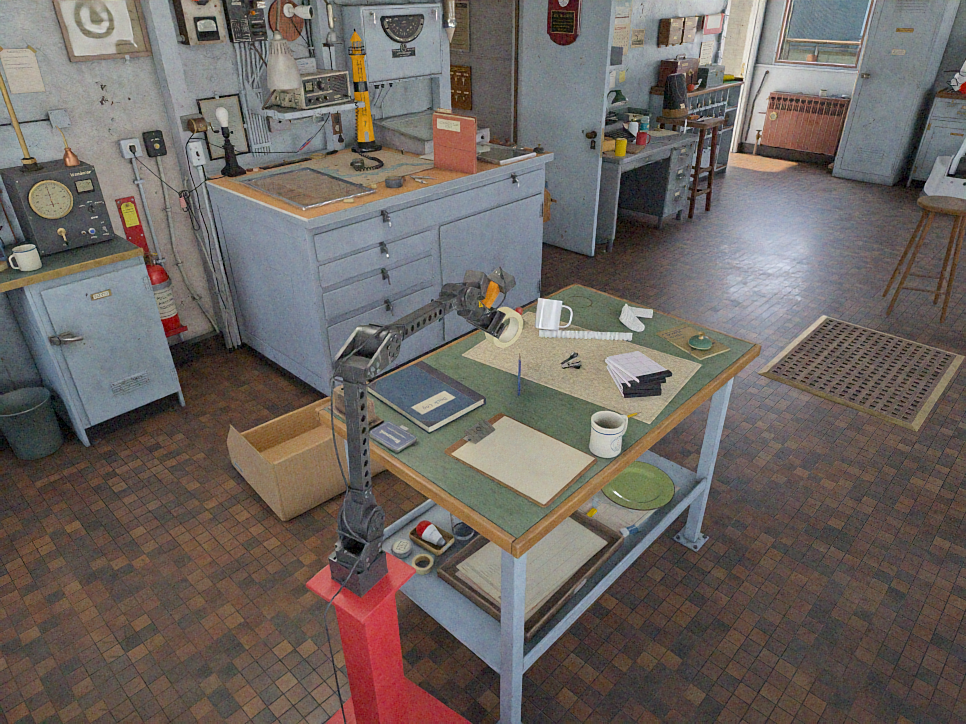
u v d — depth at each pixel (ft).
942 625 7.223
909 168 23.209
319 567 7.997
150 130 10.626
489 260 12.550
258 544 8.330
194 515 8.791
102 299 9.471
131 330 9.928
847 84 23.539
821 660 6.863
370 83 12.614
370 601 4.686
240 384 11.642
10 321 10.125
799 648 6.987
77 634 7.198
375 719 5.480
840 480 9.315
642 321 7.428
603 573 6.651
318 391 11.220
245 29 11.010
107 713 6.417
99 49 9.723
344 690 6.609
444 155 11.495
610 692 6.571
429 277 11.550
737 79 22.542
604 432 5.179
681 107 18.911
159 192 11.060
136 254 9.556
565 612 6.244
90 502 9.024
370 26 12.193
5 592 7.700
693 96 20.727
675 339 7.012
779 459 9.730
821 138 24.353
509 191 12.302
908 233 18.249
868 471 9.480
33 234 9.193
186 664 6.872
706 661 6.862
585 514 7.221
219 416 10.789
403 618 7.350
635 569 7.937
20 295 9.111
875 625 7.229
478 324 5.924
